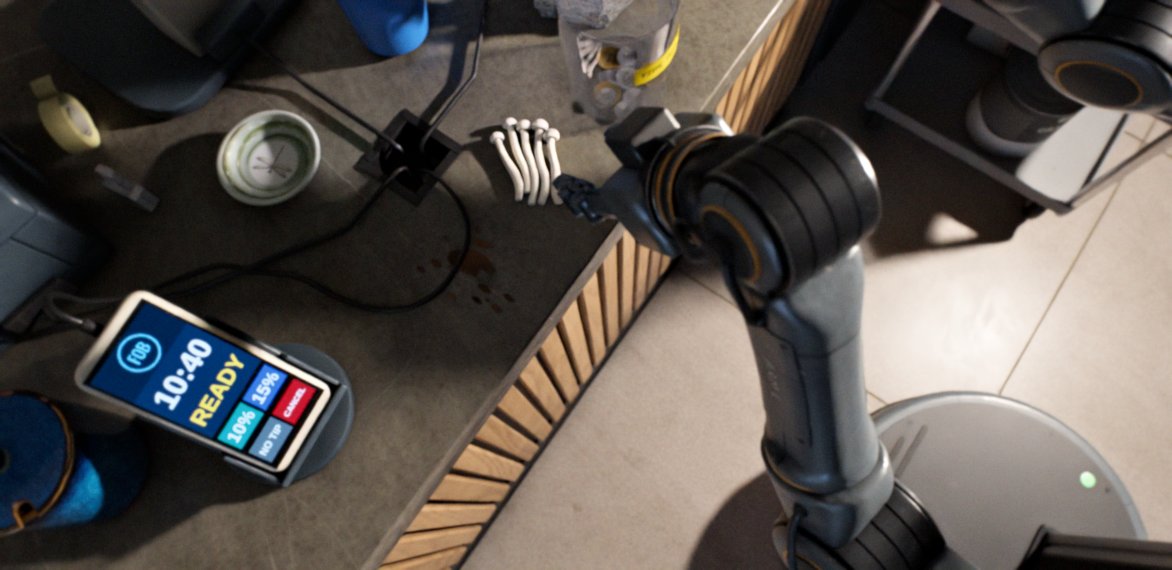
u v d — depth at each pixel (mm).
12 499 552
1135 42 525
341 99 762
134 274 717
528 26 778
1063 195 1508
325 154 745
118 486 623
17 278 650
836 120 1734
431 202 728
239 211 732
